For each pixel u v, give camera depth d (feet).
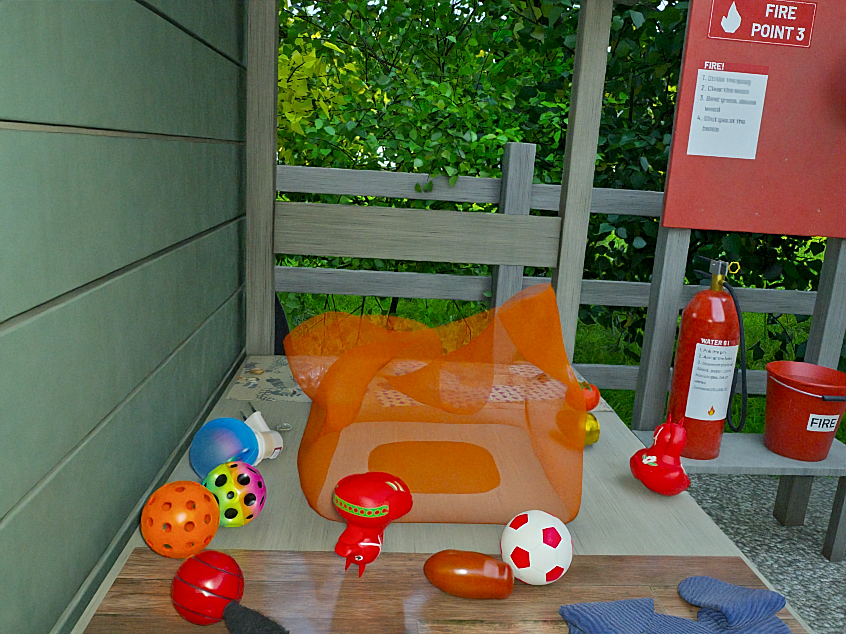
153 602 1.936
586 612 1.904
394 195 7.628
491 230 4.321
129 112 2.234
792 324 16.846
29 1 1.555
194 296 3.180
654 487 2.728
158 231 2.608
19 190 1.562
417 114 8.848
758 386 8.498
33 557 1.707
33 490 1.718
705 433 6.079
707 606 1.985
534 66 9.708
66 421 1.862
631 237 11.420
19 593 1.640
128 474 2.393
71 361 1.878
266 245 4.195
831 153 6.181
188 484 2.143
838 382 6.423
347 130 8.594
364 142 8.721
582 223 4.301
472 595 2.001
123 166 2.210
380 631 1.882
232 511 2.277
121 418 2.303
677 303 6.478
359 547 2.074
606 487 2.831
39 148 1.646
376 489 2.063
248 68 3.947
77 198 1.876
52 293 1.753
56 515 1.832
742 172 6.165
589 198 4.267
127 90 2.206
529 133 9.284
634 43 10.507
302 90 8.258
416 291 7.904
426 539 2.361
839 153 6.186
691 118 6.018
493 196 7.709
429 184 7.608
